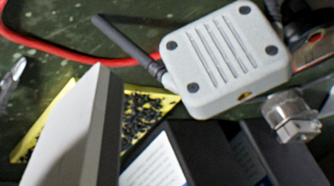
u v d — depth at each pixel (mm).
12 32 275
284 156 448
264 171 434
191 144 408
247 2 248
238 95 234
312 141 572
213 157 409
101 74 109
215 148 418
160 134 417
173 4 306
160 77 252
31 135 360
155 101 372
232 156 420
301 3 324
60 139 101
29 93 331
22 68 298
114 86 109
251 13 244
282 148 455
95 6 286
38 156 106
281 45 230
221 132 436
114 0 287
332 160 644
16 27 279
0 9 255
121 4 291
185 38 250
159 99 372
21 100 334
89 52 317
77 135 93
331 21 315
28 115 351
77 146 90
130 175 444
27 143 364
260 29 238
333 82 466
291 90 439
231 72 232
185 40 249
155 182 414
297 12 323
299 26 320
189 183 381
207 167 397
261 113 457
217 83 235
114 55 328
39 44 289
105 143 90
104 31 281
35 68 312
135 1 293
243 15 245
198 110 234
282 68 227
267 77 229
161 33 325
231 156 420
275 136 443
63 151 94
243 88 230
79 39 304
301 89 445
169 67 245
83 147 87
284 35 325
